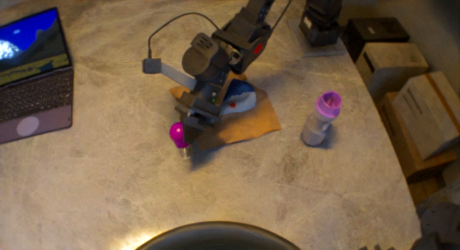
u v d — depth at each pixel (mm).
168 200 638
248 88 725
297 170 681
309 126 656
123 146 699
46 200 618
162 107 756
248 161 690
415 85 1299
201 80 561
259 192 653
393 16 1808
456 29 1252
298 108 766
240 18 546
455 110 1233
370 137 729
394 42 1669
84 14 945
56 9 697
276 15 949
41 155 676
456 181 969
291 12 962
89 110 746
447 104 1249
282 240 376
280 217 625
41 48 741
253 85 798
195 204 636
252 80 807
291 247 371
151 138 712
